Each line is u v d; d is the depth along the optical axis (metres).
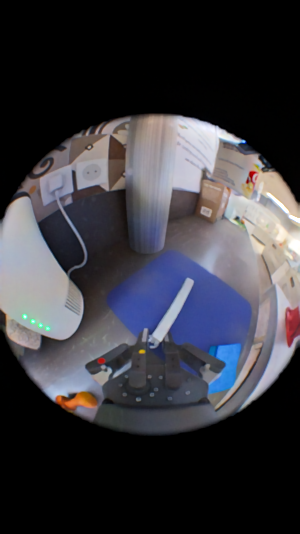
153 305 0.192
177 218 0.524
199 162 0.291
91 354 0.119
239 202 0.876
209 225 0.528
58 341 0.112
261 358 0.080
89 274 0.233
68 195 0.123
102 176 0.147
